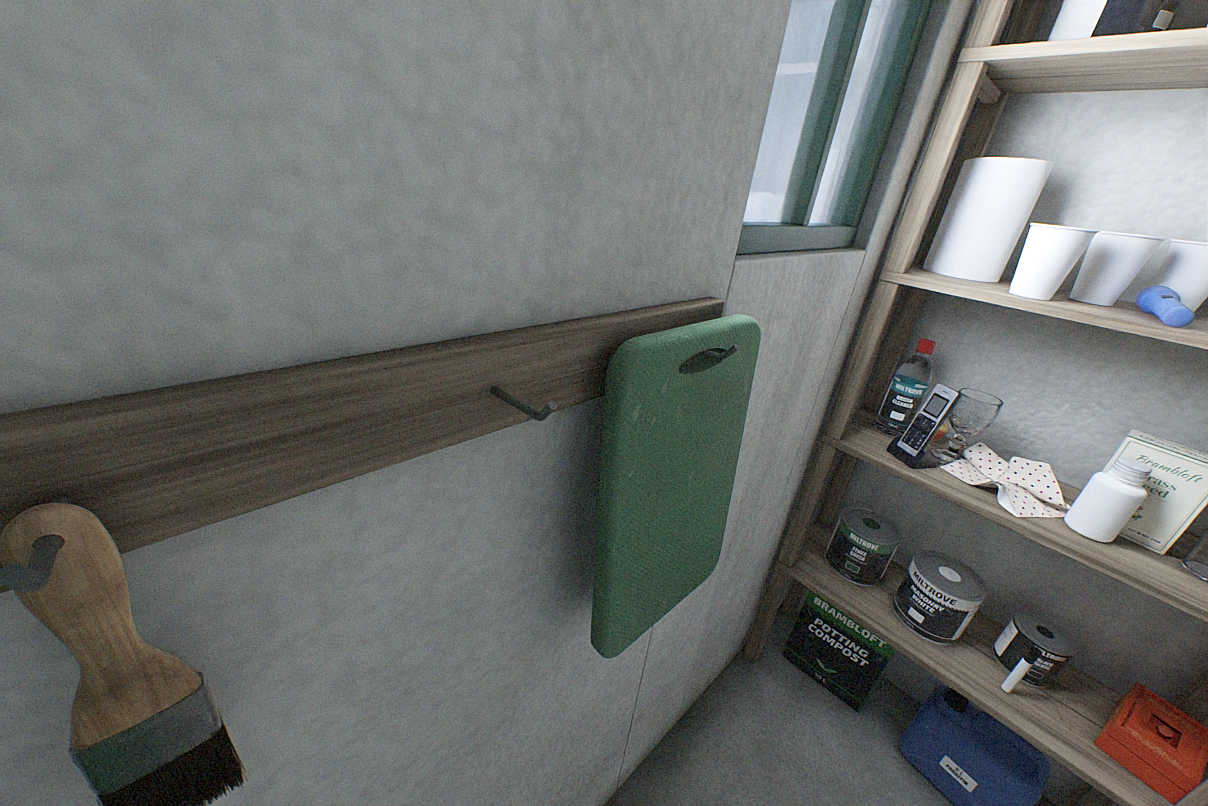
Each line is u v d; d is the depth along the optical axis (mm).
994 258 918
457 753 557
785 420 922
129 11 184
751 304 637
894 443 1049
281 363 268
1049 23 898
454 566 431
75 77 181
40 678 246
